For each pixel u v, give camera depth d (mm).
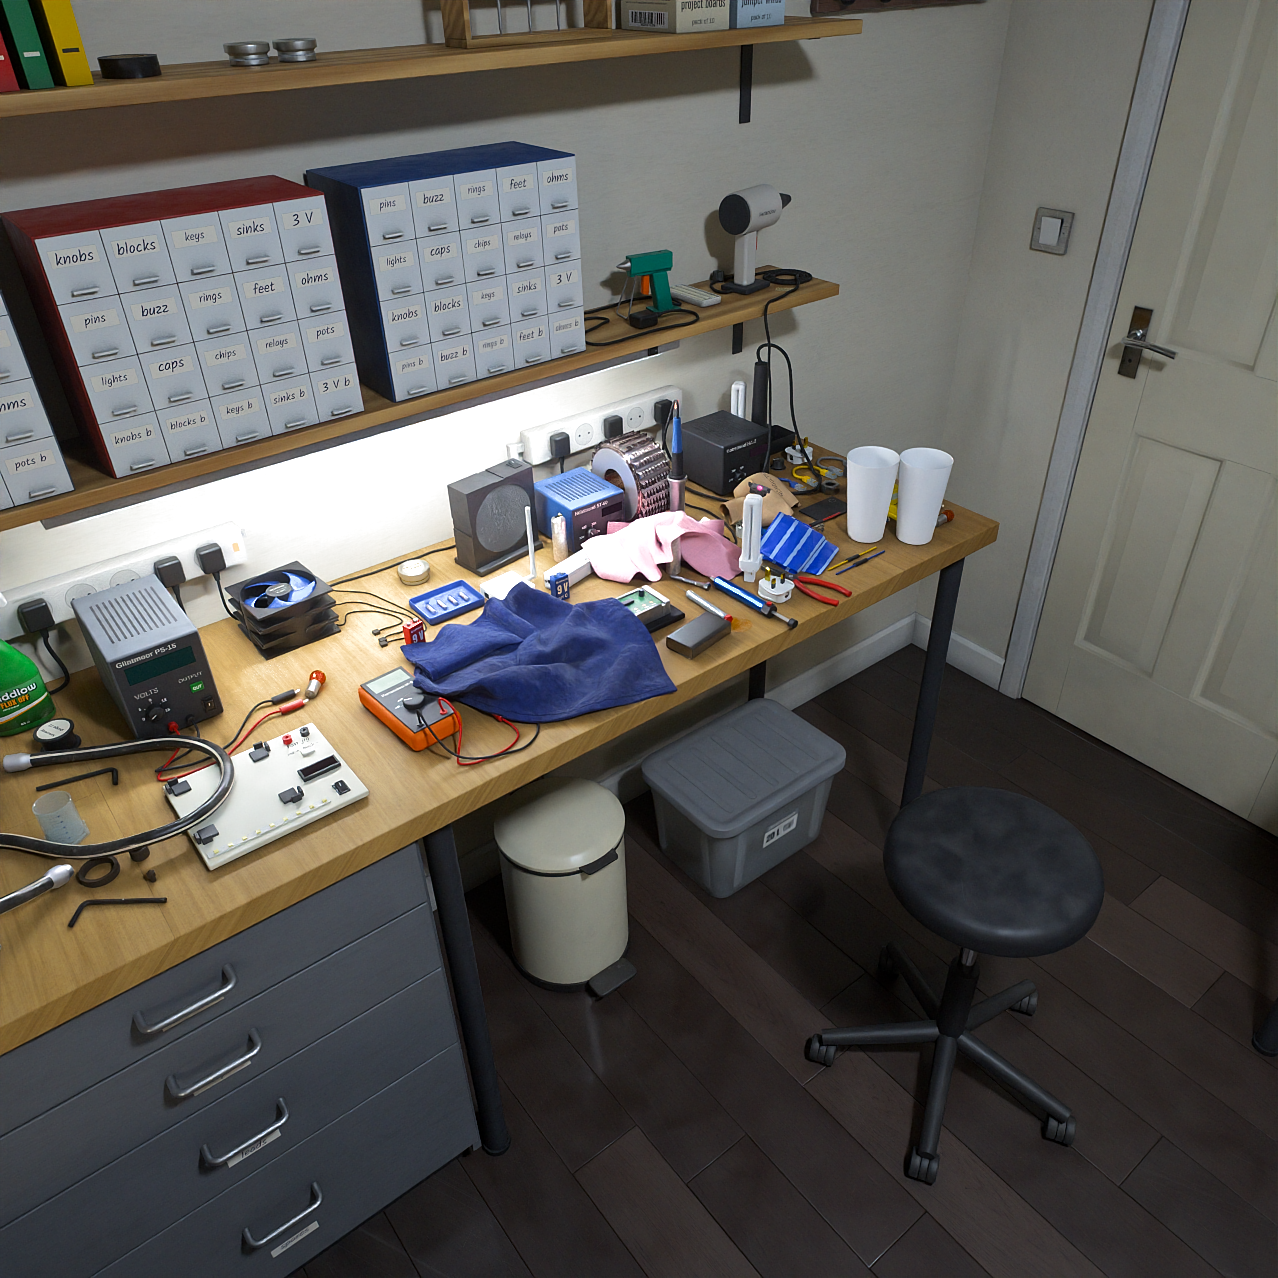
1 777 1313
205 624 1601
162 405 1244
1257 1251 1612
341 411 1383
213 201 1223
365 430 1428
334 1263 1626
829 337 2214
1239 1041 1916
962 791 1685
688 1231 1656
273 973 1223
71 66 1053
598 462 1810
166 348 1218
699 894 2237
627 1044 1937
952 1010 1768
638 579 1685
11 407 1144
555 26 1526
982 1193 1695
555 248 1488
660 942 2133
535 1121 1815
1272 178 1860
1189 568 2261
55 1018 1043
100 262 1136
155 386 1229
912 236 2237
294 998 1263
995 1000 1890
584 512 1725
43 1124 1109
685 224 1838
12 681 1347
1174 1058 1890
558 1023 1978
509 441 1808
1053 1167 1728
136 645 1300
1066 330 2278
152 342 1202
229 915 1125
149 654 1301
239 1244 1408
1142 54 1949
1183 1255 1610
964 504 2685
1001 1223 1655
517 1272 1609
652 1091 1857
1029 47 2112
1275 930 2125
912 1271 1599
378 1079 1438
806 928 2155
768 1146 1768
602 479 1797
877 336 2313
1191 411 2128
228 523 1540
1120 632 2462
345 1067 1382
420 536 1780
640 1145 1775
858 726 2700
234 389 1289
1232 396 2052
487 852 2241
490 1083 1651
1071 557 2488
